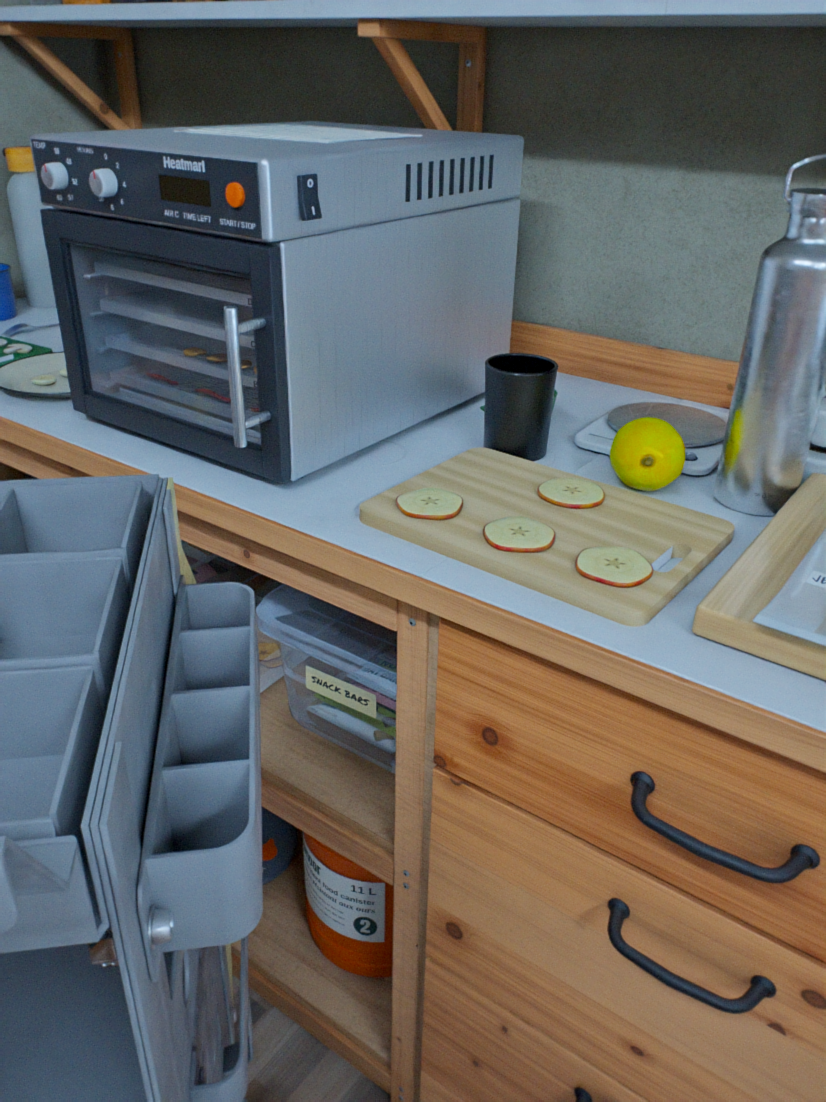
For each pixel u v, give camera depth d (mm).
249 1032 782
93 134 935
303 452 906
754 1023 755
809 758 608
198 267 853
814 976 699
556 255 1245
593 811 772
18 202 1473
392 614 855
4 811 432
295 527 846
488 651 774
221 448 929
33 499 637
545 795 800
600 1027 876
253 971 1347
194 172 802
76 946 660
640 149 1125
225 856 433
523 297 1300
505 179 1058
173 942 454
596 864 794
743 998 716
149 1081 438
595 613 721
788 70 999
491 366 959
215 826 502
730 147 1063
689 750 688
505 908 894
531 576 749
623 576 738
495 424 980
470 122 1222
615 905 793
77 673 446
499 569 768
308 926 1398
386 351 969
